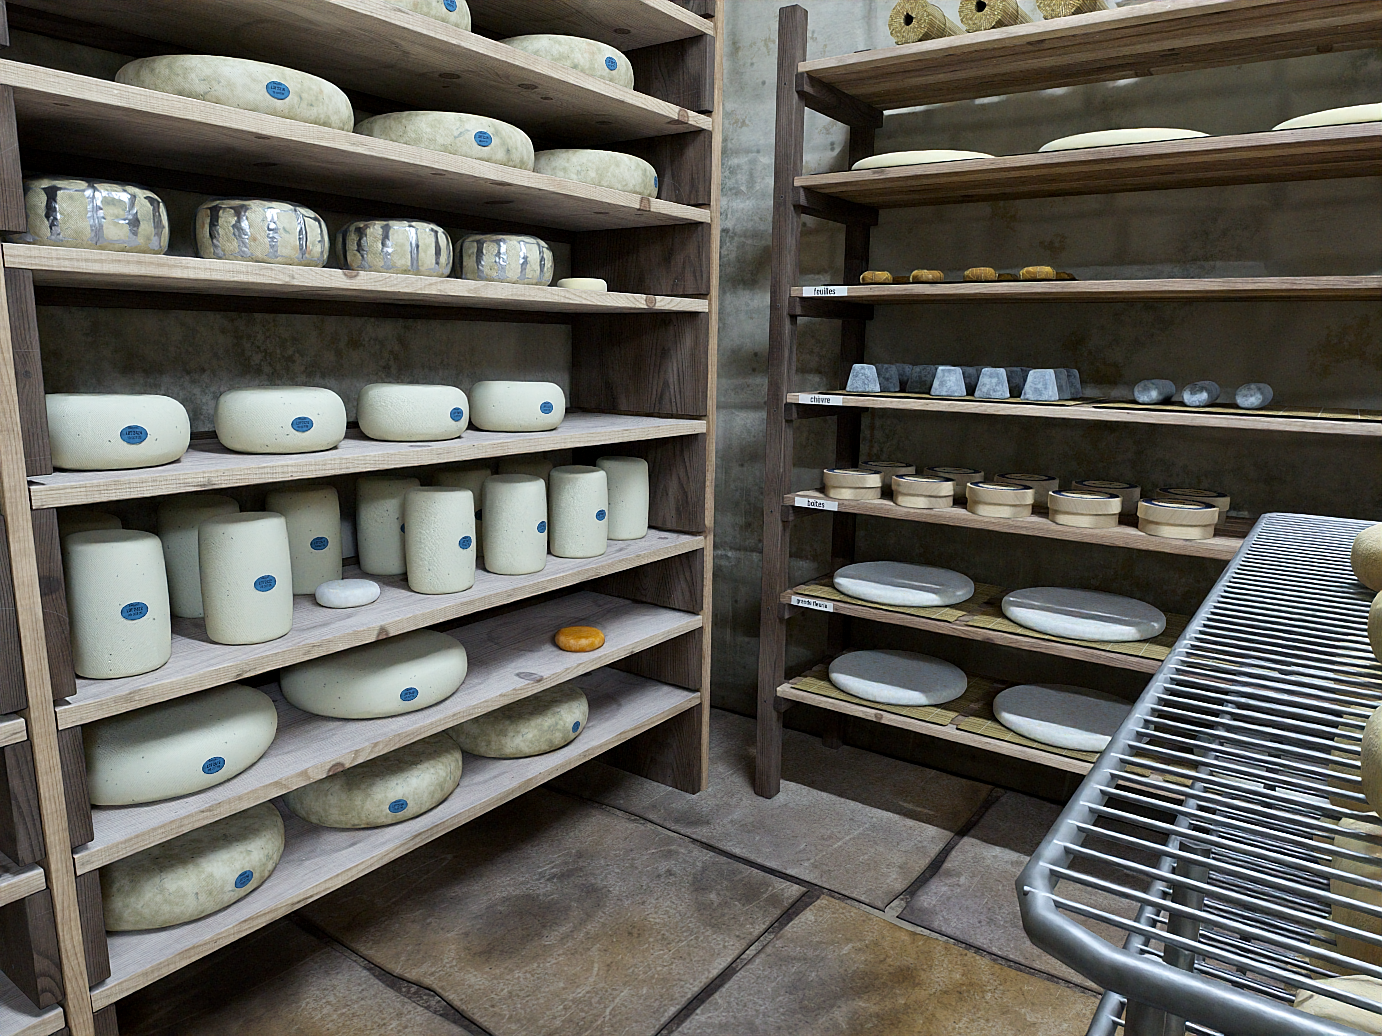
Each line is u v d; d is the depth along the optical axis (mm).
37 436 1101
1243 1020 163
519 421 1842
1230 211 1999
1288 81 1906
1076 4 1730
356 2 1369
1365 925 318
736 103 2648
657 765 2449
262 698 1522
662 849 2134
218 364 1701
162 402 1286
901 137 2388
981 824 2269
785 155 2096
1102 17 1695
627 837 2183
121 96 1132
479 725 1944
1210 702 2161
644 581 2385
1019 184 2011
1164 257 2086
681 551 2219
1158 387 1850
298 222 1401
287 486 1842
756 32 2586
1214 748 272
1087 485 2070
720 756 2624
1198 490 2018
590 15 1955
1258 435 2026
